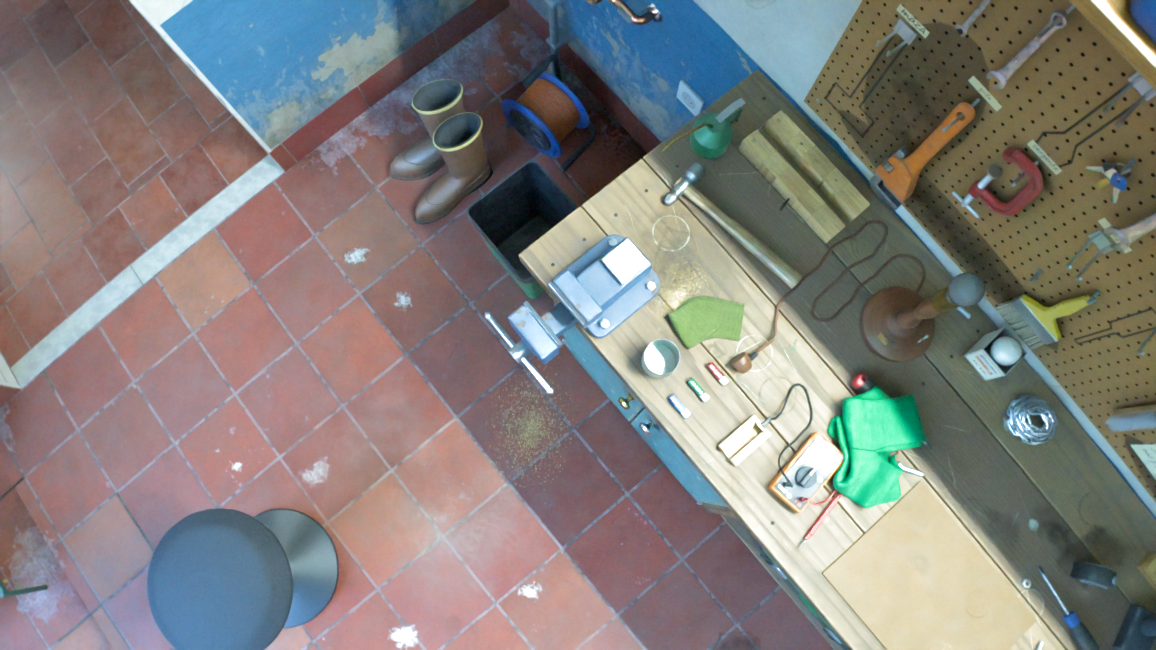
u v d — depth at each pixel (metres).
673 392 1.427
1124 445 1.292
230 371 2.305
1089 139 0.941
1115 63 0.830
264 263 2.373
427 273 2.363
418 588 2.179
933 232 1.395
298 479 2.241
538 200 2.276
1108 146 0.920
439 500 2.228
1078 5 0.671
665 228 1.490
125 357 2.314
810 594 1.353
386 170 2.431
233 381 2.299
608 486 2.235
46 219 2.409
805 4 1.295
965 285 1.143
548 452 2.255
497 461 2.251
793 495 1.358
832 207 1.498
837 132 1.443
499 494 2.232
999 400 1.421
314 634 2.151
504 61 2.506
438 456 2.254
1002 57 0.978
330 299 2.349
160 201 2.417
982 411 1.417
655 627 2.155
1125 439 1.279
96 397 2.289
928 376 1.430
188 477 2.241
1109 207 0.985
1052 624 1.335
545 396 2.289
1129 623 1.308
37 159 2.453
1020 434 1.386
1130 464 1.310
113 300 2.351
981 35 0.983
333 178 2.427
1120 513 1.375
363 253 2.377
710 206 1.475
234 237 2.390
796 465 1.368
